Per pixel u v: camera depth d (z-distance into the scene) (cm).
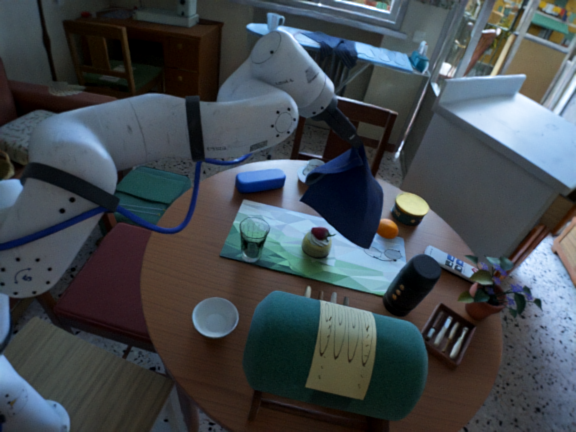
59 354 78.3
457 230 157.5
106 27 180.8
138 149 40.4
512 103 169.1
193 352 67.7
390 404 50.2
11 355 75.6
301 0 232.2
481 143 135.7
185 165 237.4
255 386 52.8
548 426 139.1
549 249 234.3
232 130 41.8
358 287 85.8
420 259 72.5
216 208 99.1
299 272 86.5
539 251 230.6
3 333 43.4
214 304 74.1
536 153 126.5
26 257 32.5
